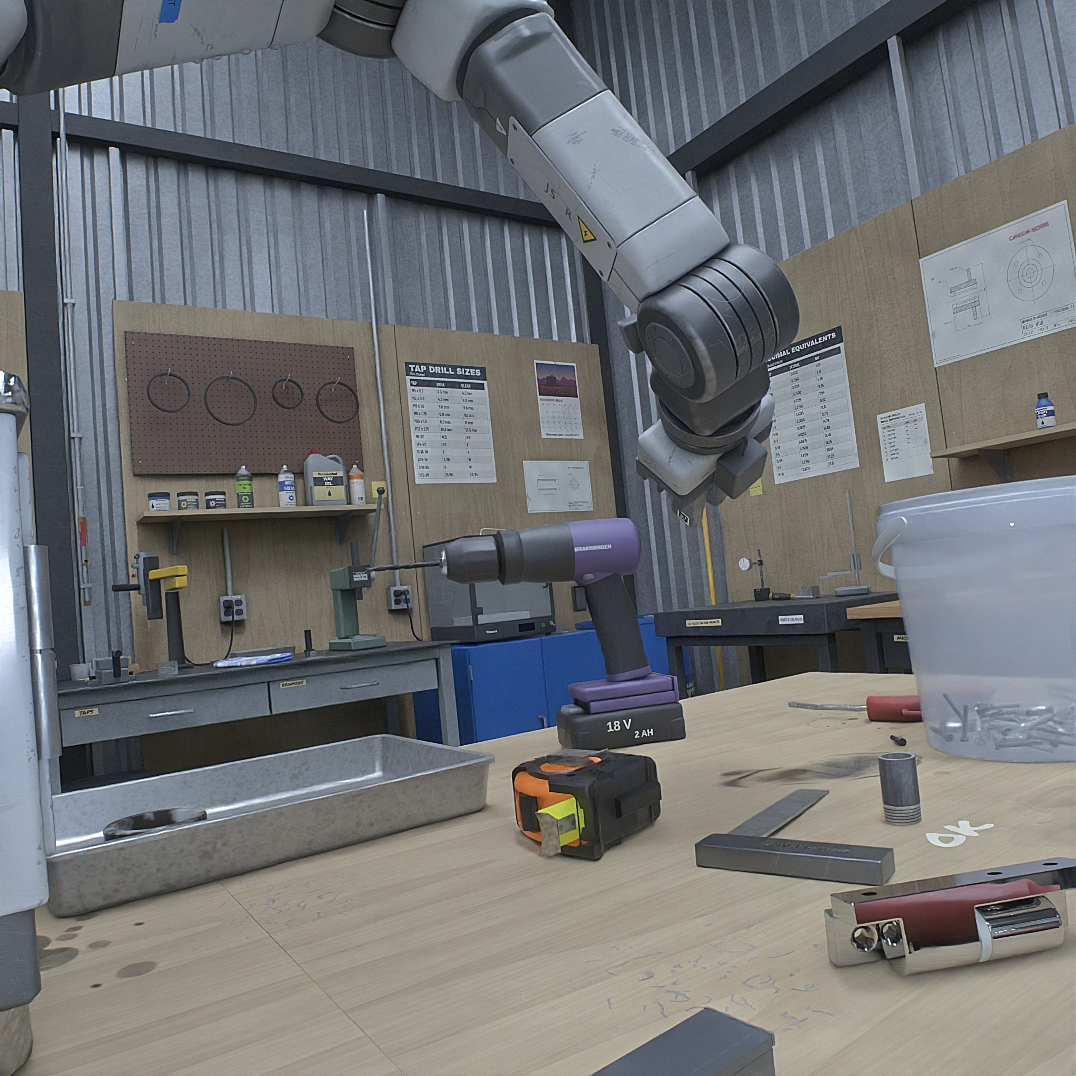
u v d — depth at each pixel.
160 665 2.905
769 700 1.012
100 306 3.483
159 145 3.611
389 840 0.570
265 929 0.425
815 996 0.303
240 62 3.923
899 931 0.305
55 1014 0.344
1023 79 2.998
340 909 0.444
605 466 4.767
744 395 0.543
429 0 0.492
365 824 0.568
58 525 3.241
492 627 3.644
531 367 4.559
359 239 4.172
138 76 3.656
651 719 0.819
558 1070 0.273
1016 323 2.936
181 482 3.509
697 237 0.483
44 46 0.358
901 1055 0.259
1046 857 0.410
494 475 4.357
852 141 3.632
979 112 3.157
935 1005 0.286
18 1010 0.300
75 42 0.374
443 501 4.179
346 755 0.763
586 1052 0.282
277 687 2.961
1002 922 0.307
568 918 0.402
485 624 3.632
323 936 0.409
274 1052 0.300
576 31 5.125
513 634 3.698
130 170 3.600
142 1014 0.339
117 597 3.410
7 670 0.241
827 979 0.314
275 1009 0.335
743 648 4.109
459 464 4.251
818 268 3.627
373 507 3.736
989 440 2.844
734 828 0.498
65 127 3.406
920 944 0.302
